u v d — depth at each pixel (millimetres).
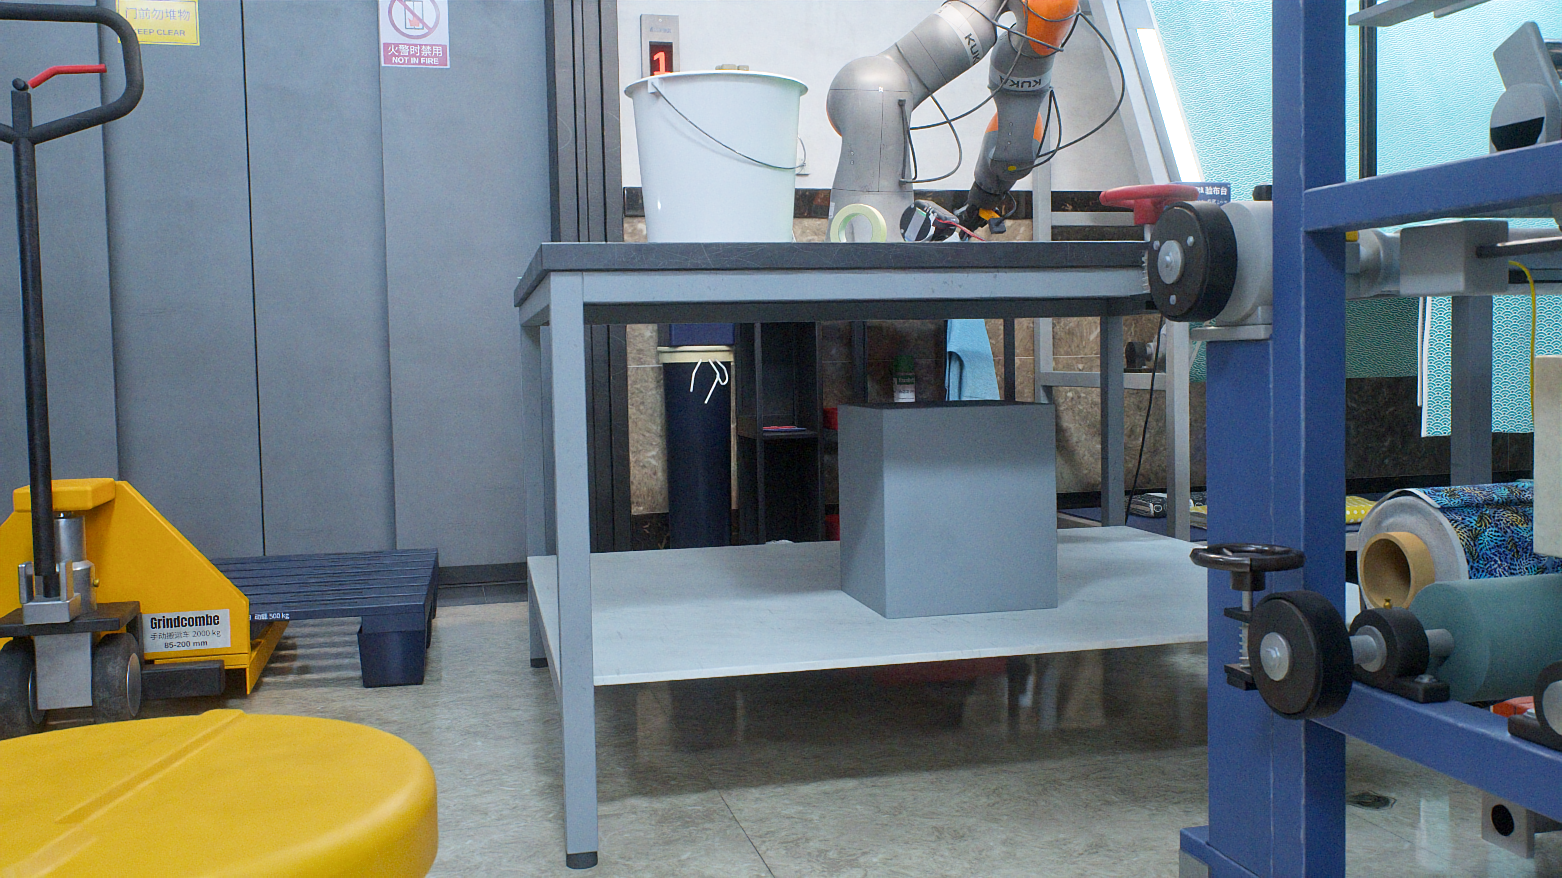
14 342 3540
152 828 707
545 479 3891
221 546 3724
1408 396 4263
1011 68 2806
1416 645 1201
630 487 3684
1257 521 1381
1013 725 2313
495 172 3819
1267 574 1368
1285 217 1320
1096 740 2215
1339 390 1313
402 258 3768
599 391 3637
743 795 1976
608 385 3643
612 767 2124
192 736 854
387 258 3758
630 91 2064
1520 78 1125
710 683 2654
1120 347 3070
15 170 2158
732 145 1968
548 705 2512
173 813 730
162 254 3655
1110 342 3064
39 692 2289
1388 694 1208
